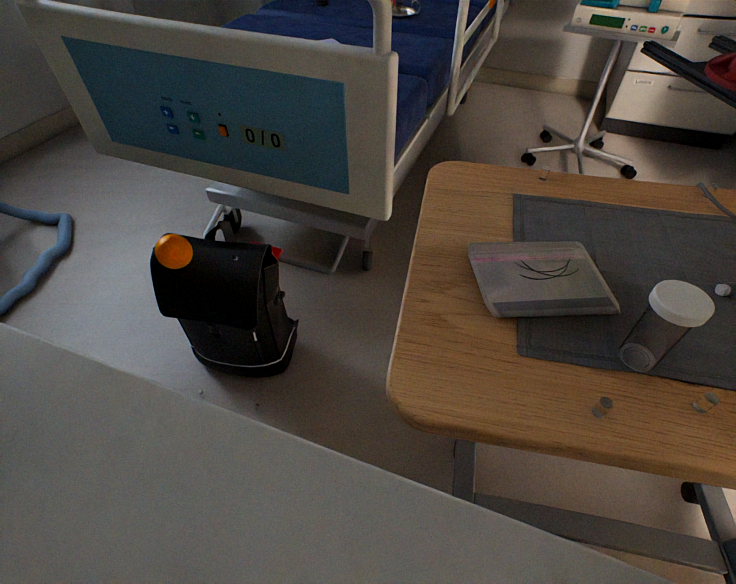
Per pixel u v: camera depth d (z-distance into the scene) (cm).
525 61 274.7
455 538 23.8
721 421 33.4
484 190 54.9
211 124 105.8
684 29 197.6
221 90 97.8
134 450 27.2
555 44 262.6
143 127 115.0
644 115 226.2
